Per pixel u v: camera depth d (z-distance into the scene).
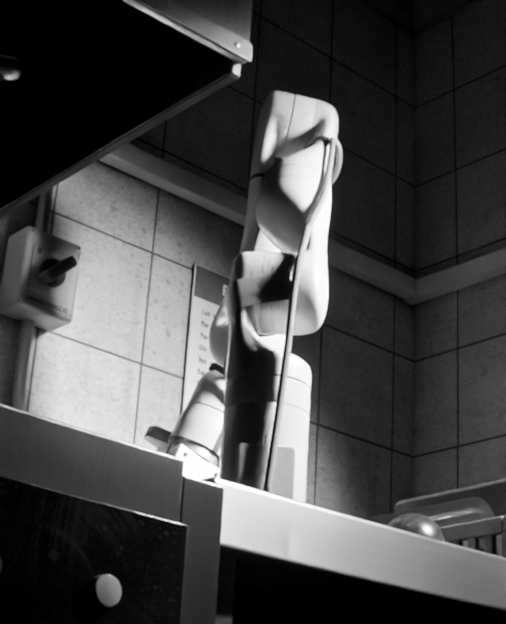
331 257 2.345
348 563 1.172
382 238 2.519
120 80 1.406
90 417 1.913
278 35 2.469
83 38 1.516
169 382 2.039
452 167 2.574
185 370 2.070
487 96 2.559
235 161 2.286
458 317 2.431
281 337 1.632
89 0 1.540
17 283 1.814
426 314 2.499
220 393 1.586
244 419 1.288
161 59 1.349
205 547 1.028
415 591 1.228
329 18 2.600
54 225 1.964
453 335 2.425
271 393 1.294
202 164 2.226
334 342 2.337
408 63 2.753
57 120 1.496
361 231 2.479
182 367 2.068
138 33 1.410
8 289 1.830
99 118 1.415
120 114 1.380
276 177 1.532
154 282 2.075
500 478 2.224
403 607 1.524
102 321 1.979
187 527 1.021
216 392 1.587
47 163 1.479
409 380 2.458
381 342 2.430
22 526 0.911
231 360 1.329
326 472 2.231
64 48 1.549
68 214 1.989
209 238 2.189
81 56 1.504
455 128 2.606
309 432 2.229
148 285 2.067
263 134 1.692
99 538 0.955
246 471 1.258
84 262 1.986
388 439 2.368
